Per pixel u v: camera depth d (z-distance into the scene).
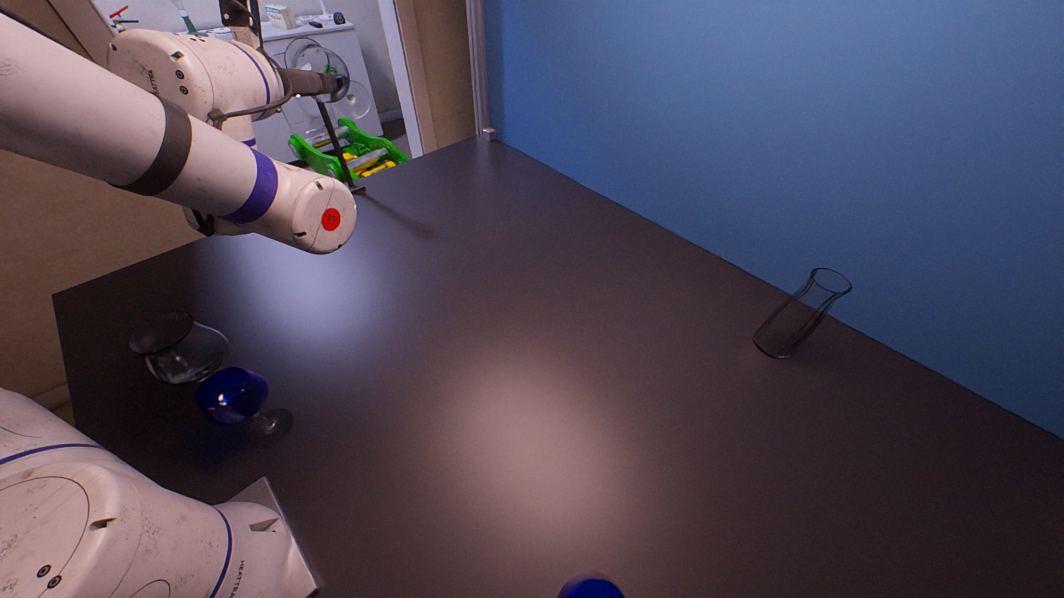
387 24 1.621
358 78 2.750
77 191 1.234
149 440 0.635
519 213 1.105
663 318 0.850
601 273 0.943
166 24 2.257
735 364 0.773
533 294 0.888
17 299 1.292
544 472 0.619
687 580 0.528
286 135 2.661
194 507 0.411
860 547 0.561
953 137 0.591
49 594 0.272
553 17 0.987
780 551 0.555
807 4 0.632
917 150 0.627
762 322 0.851
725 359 0.781
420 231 1.034
